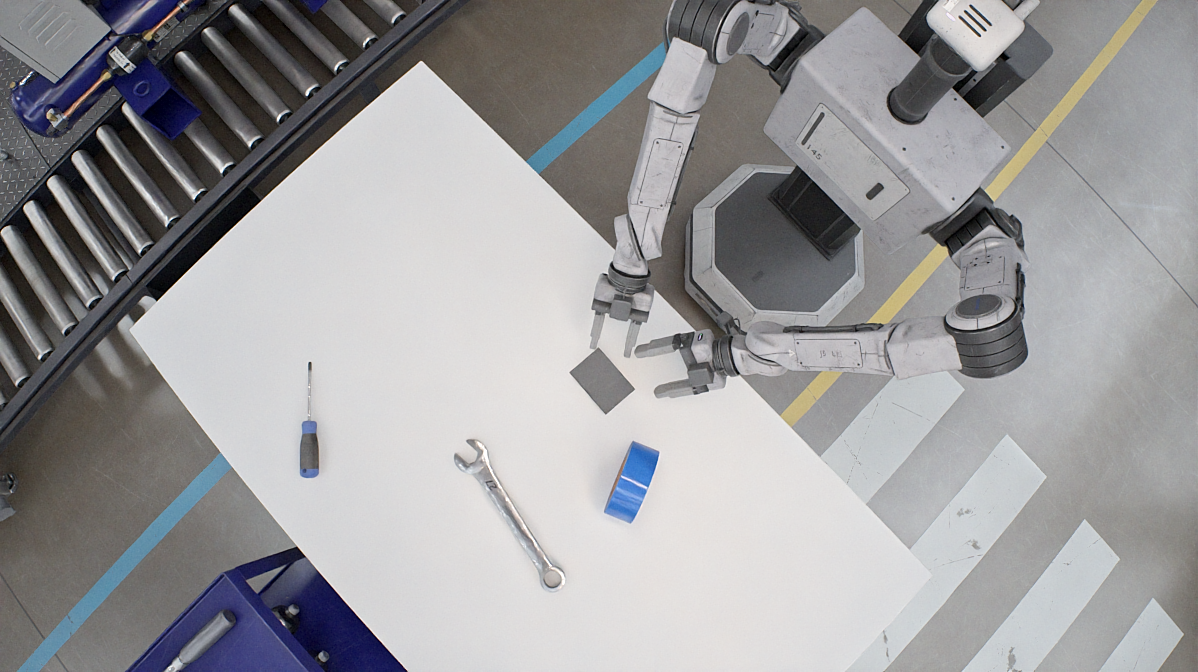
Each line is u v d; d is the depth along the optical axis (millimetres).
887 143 936
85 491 1874
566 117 2067
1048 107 2097
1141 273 2010
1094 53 2137
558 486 1152
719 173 2042
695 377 1049
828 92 954
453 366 1182
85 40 1447
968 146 936
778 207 1757
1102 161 2070
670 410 1173
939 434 1925
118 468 1887
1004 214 954
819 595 1126
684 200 2028
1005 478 1905
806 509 1149
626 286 1030
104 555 1845
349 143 1246
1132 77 2126
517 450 1161
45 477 1878
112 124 1825
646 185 930
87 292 1698
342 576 1124
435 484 1150
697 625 1117
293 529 1135
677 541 1139
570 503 1148
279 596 1363
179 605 1827
